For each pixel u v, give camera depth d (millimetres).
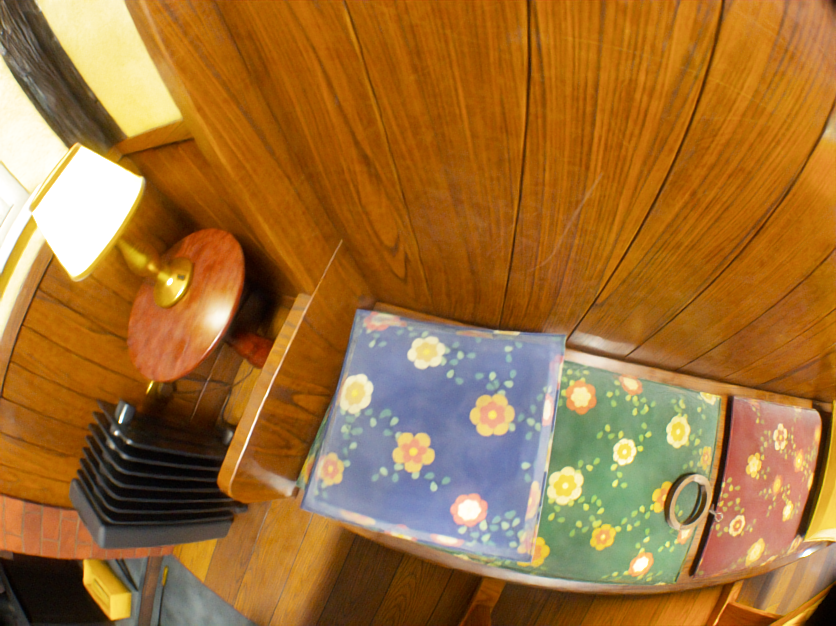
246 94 276
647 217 260
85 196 338
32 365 418
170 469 632
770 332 271
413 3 172
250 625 656
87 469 469
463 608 649
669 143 183
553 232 341
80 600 388
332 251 519
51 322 478
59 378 501
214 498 755
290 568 792
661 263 300
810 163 91
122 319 702
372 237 496
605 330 483
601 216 289
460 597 673
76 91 366
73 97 381
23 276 385
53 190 286
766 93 89
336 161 365
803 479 201
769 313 249
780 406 340
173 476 605
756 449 318
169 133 456
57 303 493
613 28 133
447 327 556
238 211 680
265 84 279
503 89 216
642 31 122
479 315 611
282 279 1010
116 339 686
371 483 406
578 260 364
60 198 301
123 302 699
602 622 492
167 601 689
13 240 328
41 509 335
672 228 252
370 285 669
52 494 402
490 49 189
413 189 367
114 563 674
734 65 95
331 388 615
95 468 463
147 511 508
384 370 484
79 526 454
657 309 373
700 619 309
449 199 360
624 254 322
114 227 393
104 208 373
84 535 460
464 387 448
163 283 603
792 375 304
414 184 358
